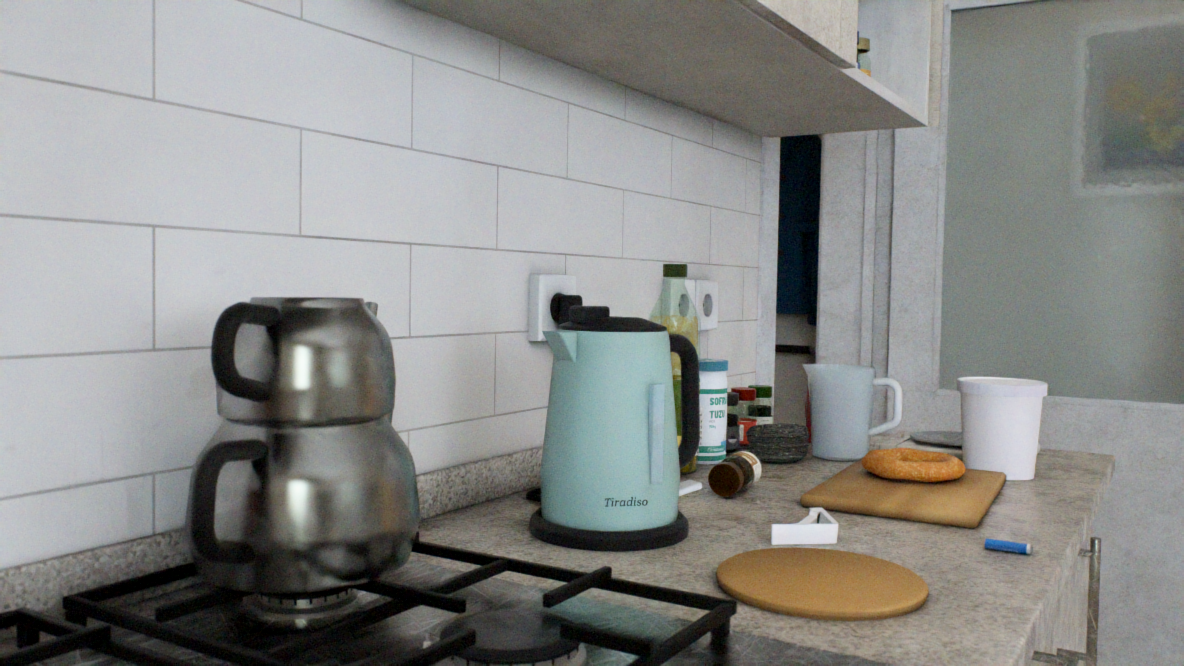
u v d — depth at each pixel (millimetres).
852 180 2741
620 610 760
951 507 1092
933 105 1695
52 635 649
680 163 1561
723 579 828
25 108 688
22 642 667
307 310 706
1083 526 1114
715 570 886
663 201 1516
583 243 1323
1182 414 2311
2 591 680
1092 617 1173
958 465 1234
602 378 958
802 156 3185
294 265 899
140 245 767
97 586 740
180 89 792
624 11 1027
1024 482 1328
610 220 1381
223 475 683
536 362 1238
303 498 674
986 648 703
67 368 721
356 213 963
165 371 790
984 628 745
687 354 1076
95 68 731
